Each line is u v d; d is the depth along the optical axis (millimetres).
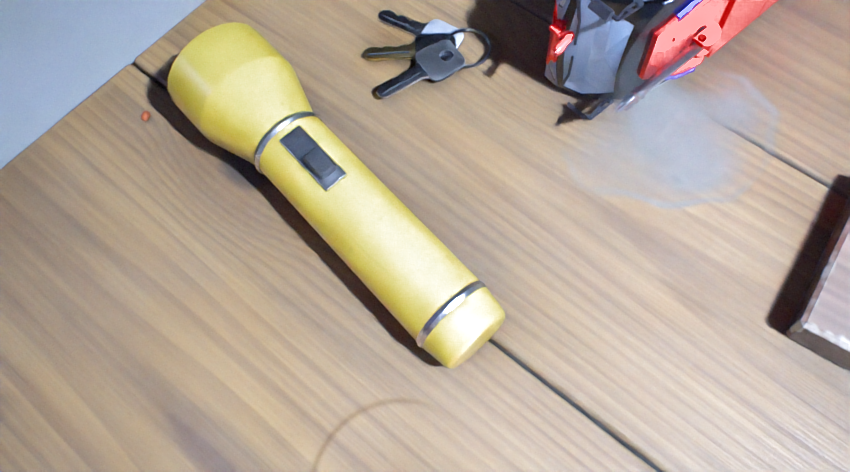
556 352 310
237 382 309
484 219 339
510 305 320
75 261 336
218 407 305
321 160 301
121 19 776
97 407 306
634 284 322
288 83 327
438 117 365
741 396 299
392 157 355
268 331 318
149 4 787
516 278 325
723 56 375
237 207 346
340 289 326
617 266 326
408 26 388
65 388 310
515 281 325
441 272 289
